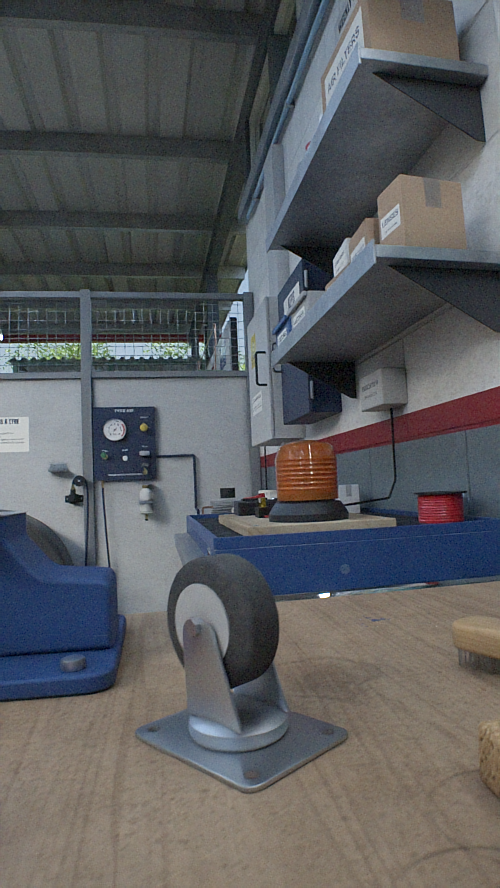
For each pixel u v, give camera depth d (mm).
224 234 4659
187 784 260
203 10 2691
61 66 3078
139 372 2795
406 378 1206
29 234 5095
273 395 2002
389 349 1288
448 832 213
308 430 1983
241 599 295
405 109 945
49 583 439
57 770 277
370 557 813
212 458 2852
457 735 297
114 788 258
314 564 797
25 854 209
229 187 3907
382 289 938
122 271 5878
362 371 1458
